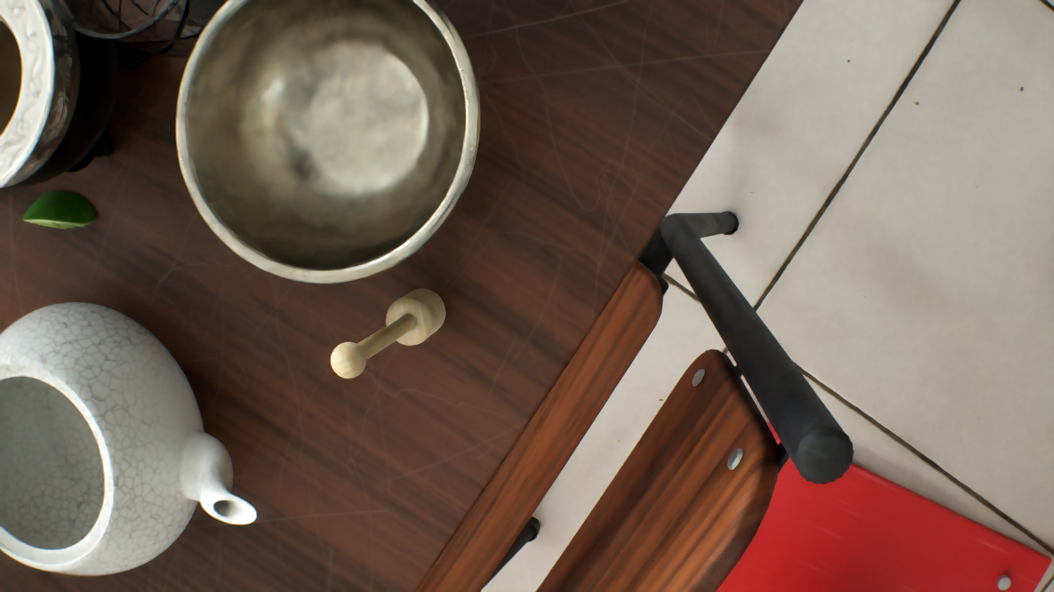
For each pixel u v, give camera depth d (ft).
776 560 4.022
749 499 1.299
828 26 3.715
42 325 1.445
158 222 1.587
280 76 1.413
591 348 2.513
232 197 1.352
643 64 1.444
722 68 1.429
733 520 1.296
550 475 2.578
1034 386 3.806
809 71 3.753
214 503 1.420
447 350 1.551
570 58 1.458
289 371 1.593
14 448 1.628
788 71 3.765
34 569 1.736
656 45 1.438
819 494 3.956
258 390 1.606
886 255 3.818
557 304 1.516
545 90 1.470
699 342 3.974
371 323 1.561
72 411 1.640
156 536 1.481
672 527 1.468
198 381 1.619
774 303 3.910
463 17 1.469
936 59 3.672
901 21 3.669
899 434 3.916
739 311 1.685
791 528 3.993
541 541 4.193
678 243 2.264
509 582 4.242
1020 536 3.905
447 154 1.395
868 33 3.696
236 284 1.583
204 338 1.606
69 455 1.651
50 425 1.648
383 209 1.427
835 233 3.834
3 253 1.641
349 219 1.426
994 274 3.765
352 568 1.632
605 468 4.106
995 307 3.784
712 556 1.297
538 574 4.218
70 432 1.645
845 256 3.842
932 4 3.639
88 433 1.641
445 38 1.212
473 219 1.514
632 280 2.473
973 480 3.900
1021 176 3.690
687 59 1.435
